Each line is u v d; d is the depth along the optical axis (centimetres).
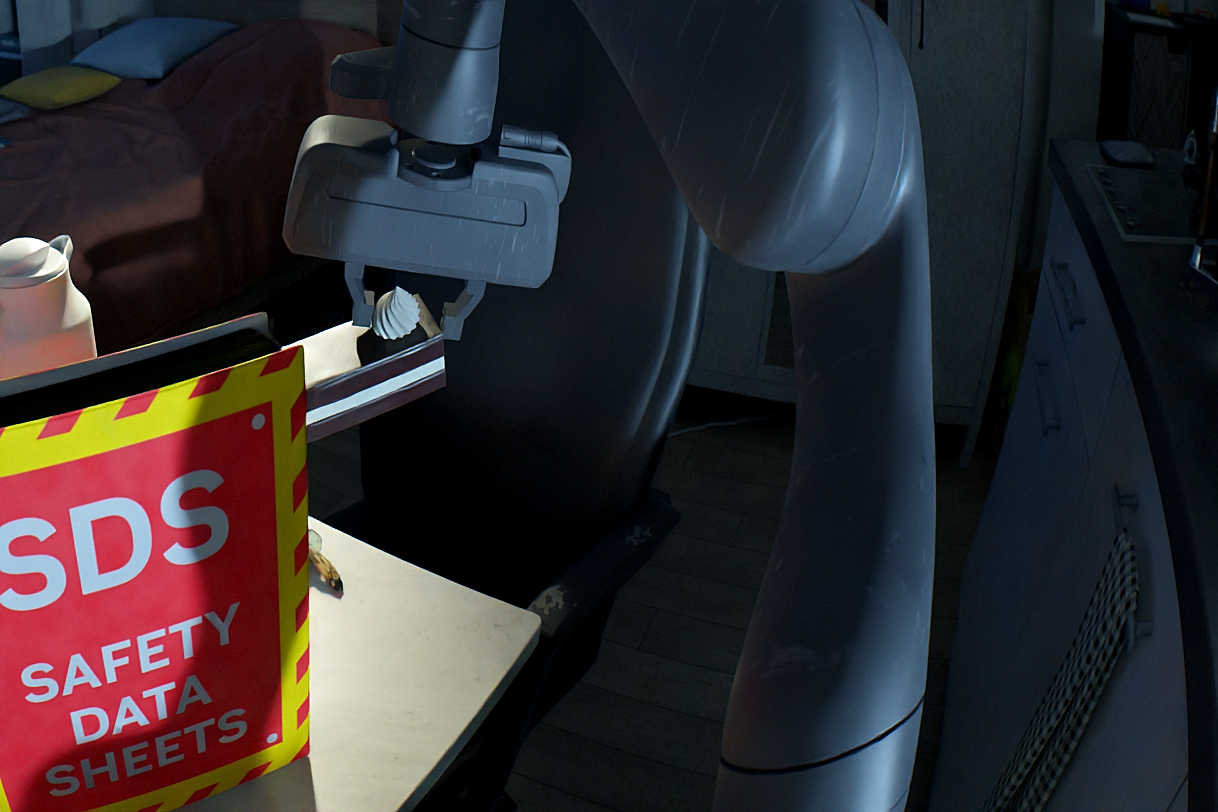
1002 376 120.0
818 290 25.3
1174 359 20.7
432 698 57.3
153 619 47.7
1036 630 36.5
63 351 64.6
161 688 48.5
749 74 23.5
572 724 120.2
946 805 41.1
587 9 34.8
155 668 48.2
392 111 56.7
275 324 305.9
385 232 58.2
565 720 121.7
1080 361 47.8
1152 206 40.5
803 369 25.1
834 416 21.9
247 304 262.1
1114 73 99.0
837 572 17.7
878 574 16.2
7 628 44.3
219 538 48.8
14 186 256.2
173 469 47.2
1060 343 58.2
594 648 84.3
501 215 56.5
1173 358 21.0
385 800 48.4
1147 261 34.7
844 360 22.6
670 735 107.5
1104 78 107.8
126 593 46.9
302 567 51.4
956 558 100.1
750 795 15.9
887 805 11.5
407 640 64.4
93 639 46.4
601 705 121.8
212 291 246.6
